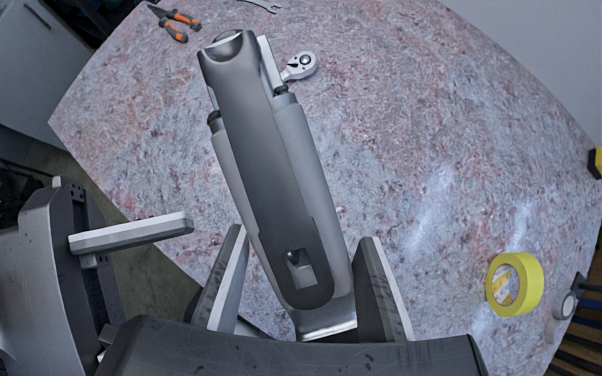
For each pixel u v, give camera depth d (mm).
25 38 592
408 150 476
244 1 558
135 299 1130
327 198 104
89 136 506
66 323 73
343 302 114
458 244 438
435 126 483
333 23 536
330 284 95
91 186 1250
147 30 556
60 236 87
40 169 1288
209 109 504
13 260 75
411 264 436
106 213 1218
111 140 501
